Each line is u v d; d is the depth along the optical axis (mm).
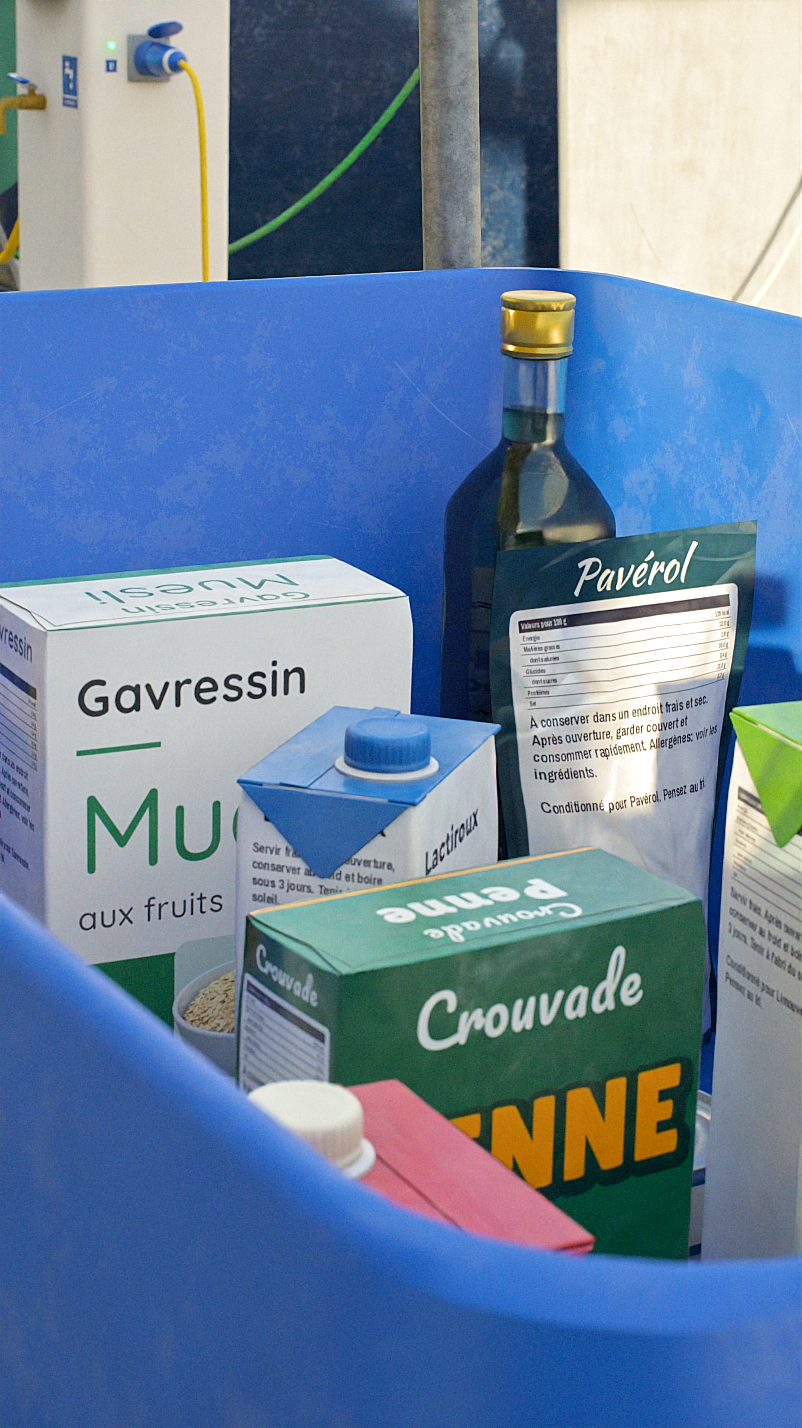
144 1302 433
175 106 4631
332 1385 381
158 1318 429
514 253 8142
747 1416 359
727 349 1200
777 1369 359
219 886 1000
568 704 1100
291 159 7779
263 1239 393
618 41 5970
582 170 6145
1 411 1187
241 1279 401
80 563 1223
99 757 967
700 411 1223
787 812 823
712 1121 885
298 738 914
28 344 1186
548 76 8000
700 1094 1035
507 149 8024
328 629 993
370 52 7762
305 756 896
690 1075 798
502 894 785
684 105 5793
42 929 474
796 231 4918
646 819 1116
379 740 872
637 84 5929
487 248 8102
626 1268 363
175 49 4507
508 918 767
